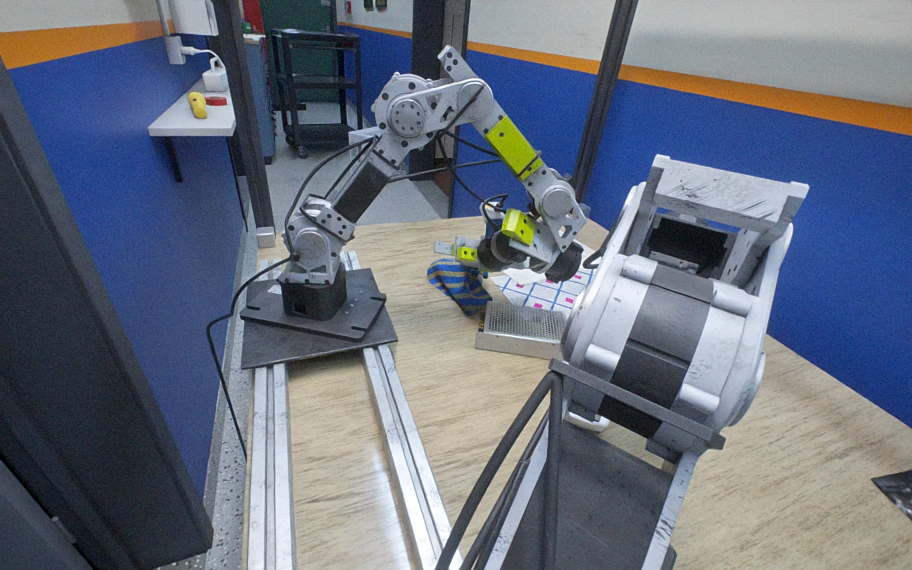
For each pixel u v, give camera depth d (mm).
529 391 627
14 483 710
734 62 914
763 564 440
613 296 179
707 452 558
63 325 615
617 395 164
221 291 1585
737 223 194
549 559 157
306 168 3633
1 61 480
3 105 474
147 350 820
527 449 257
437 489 441
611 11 1229
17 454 698
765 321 179
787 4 807
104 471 781
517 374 656
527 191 622
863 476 545
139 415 744
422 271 907
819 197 796
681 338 164
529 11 1622
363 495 469
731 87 927
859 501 513
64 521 810
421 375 637
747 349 157
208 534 1013
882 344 734
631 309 175
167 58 1243
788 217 179
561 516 183
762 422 611
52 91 601
